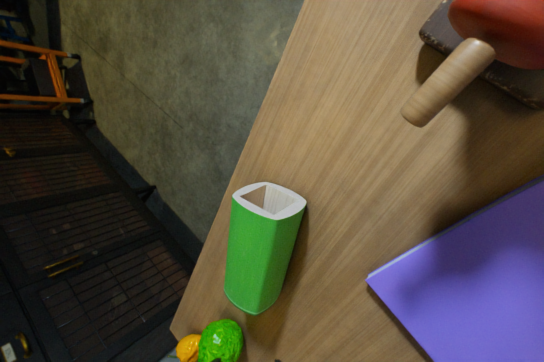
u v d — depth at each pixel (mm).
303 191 248
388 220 208
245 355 359
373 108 197
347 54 199
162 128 1816
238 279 240
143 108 1899
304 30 215
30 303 1121
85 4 2039
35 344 1031
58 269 1259
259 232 210
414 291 197
